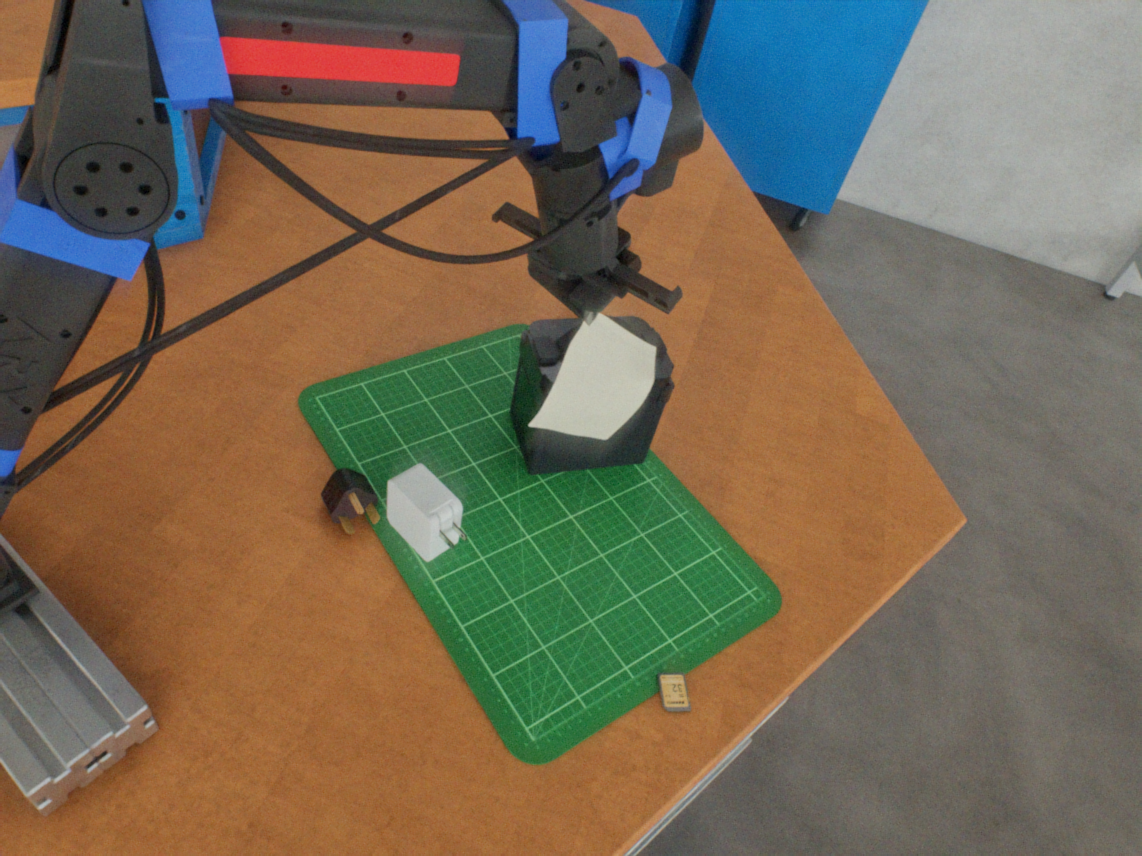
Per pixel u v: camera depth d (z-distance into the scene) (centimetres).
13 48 75.2
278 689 59.1
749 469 83.9
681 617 69.3
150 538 66.2
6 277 39.5
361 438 77.5
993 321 281.6
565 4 45.8
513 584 68.7
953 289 292.7
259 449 74.7
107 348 80.6
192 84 36.3
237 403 78.3
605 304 60.3
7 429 45.5
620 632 67.2
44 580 62.0
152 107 35.3
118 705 52.6
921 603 186.6
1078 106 279.7
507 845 54.3
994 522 209.9
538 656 64.3
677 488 79.9
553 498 76.3
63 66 33.9
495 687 61.9
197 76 36.2
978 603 189.5
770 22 255.9
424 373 85.5
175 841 51.1
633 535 74.7
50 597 57.0
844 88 261.1
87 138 35.1
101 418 55.8
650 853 137.7
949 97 291.5
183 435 74.4
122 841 50.6
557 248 57.1
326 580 66.2
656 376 72.4
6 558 57.9
